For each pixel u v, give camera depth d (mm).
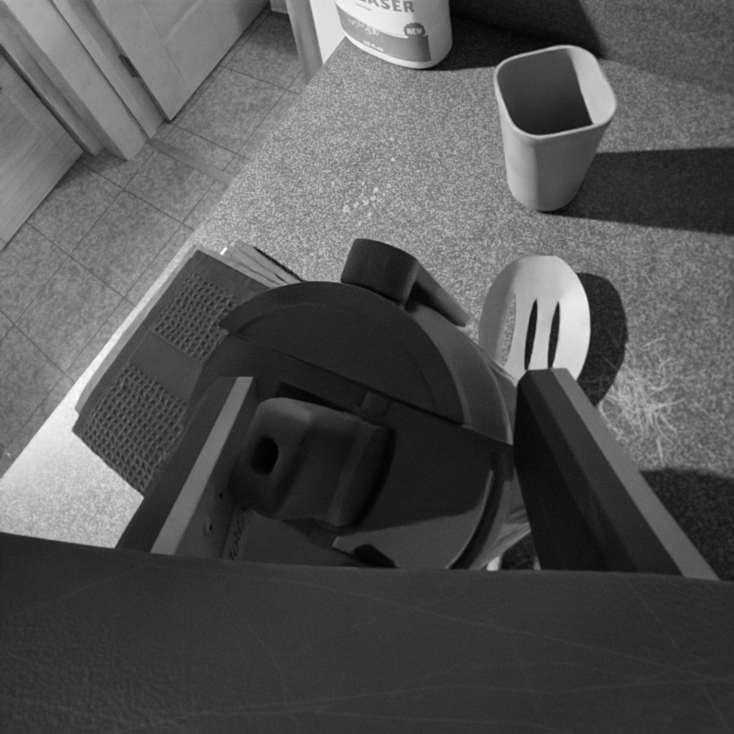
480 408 113
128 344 432
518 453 102
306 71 633
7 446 1489
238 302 419
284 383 131
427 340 110
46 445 438
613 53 431
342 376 118
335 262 437
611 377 327
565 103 374
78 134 1855
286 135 515
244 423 107
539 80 365
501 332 360
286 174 494
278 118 1752
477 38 497
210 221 496
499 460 106
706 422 295
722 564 264
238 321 135
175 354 415
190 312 428
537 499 88
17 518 413
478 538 103
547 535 81
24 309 1711
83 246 1757
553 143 322
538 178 358
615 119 411
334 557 104
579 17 428
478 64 483
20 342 1653
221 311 420
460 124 459
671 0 364
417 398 108
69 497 409
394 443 107
